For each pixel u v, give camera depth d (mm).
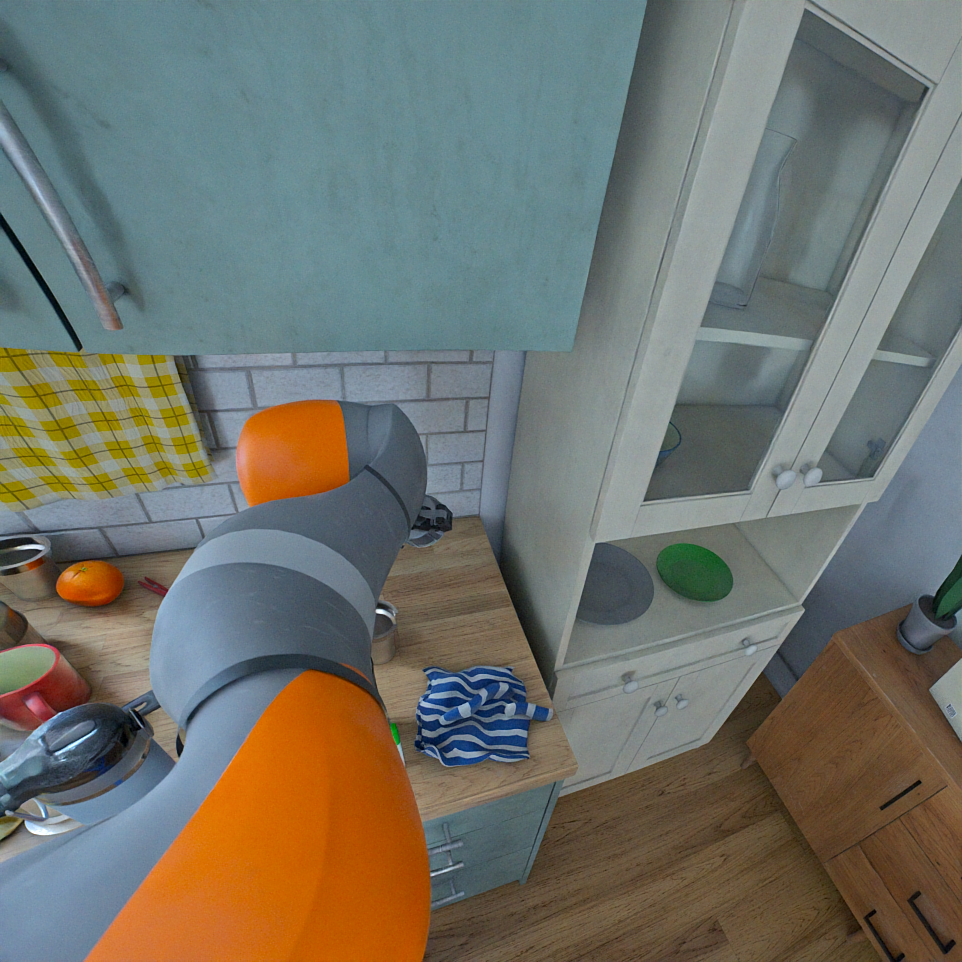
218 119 338
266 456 390
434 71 373
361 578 341
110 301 349
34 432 606
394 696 799
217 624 239
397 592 956
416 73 369
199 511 849
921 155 549
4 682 608
